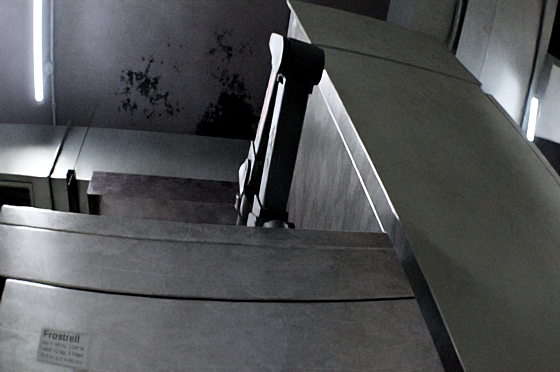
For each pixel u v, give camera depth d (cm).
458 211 86.5
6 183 195.3
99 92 255.3
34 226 57.2
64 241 57.1
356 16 185.1
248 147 263.6
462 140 114.2
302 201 144.4
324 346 55.5
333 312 60.1
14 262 51.1
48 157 212.7
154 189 207.1
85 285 52.8
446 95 138.3
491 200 93.6
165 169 229.6
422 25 215.7
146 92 263.1
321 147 127.3
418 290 71.1
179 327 52.5
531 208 96.2
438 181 93.7
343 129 110.1
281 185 81.0
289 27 173.7
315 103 134.8
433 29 217.8
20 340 43.1
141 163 228.6
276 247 67.4
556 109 253.7
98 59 245.5
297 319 57.9
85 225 60.6
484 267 74.4
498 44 228.9
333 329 57.9
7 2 209.1
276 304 59.0
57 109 252.6
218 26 254.1
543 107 250.2
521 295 70.5
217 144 258.6
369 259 69.9
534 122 253.8
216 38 257.3
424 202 85.9
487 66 234.6
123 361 46.6
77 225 60.1
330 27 161.8
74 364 43.9
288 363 52.4
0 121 243.3
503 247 80.6
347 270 67.0
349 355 55.1
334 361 54.0
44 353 43.2
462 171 100.3
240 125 287.7
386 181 88.4
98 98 257.0
